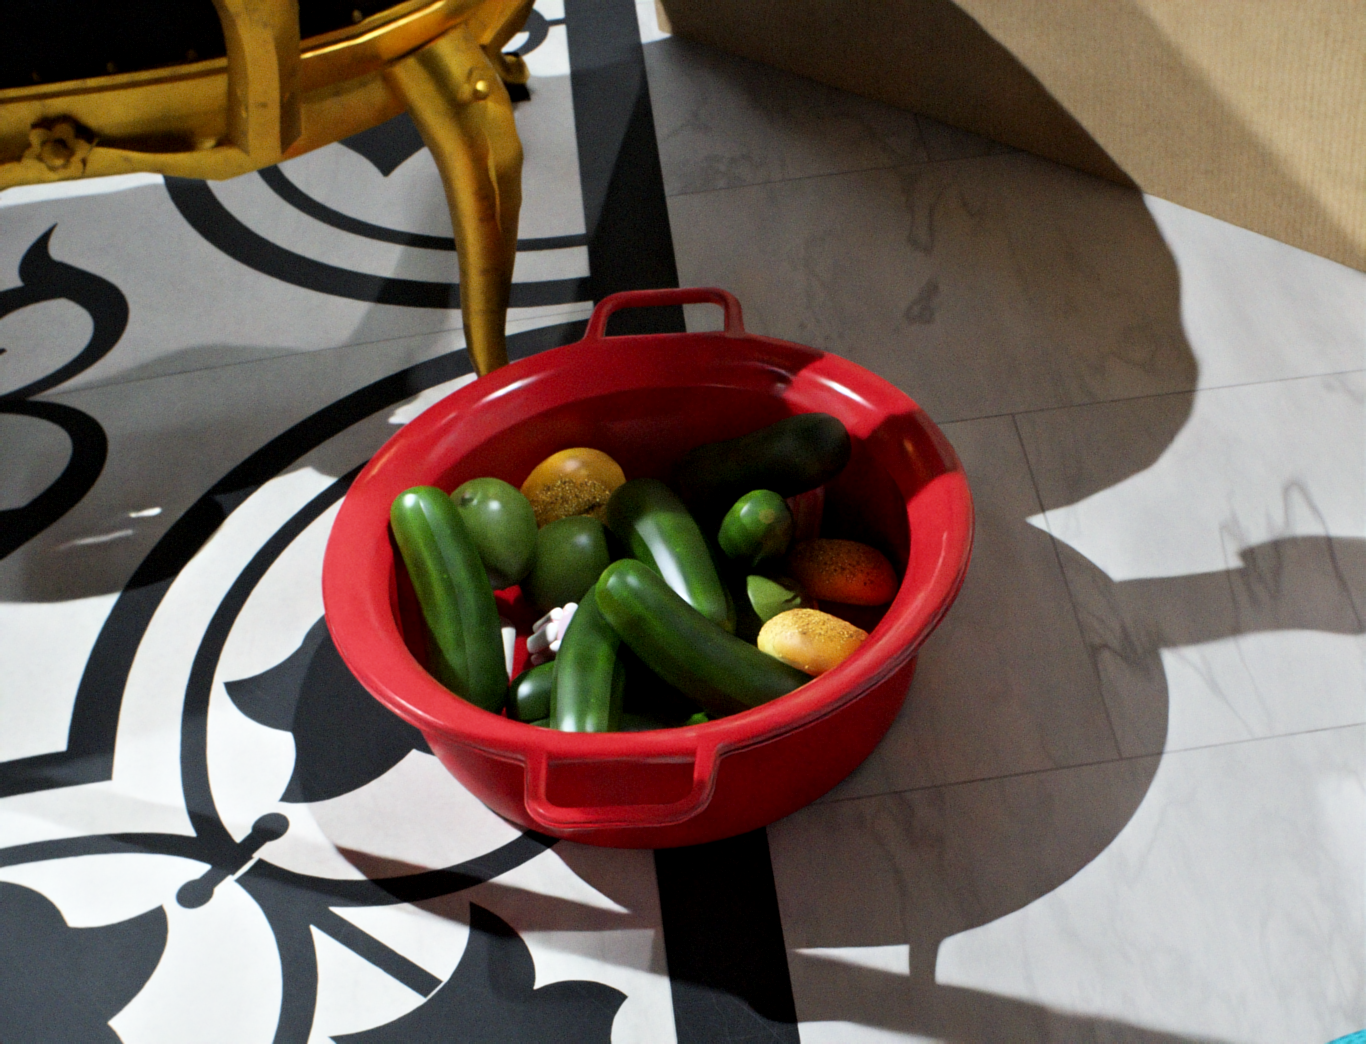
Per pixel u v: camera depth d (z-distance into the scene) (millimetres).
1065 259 1716
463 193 1416
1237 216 1728
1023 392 1607
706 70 1943
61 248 1825
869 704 1321
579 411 1467
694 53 1965
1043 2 1712
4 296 1783
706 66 1948
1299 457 1543
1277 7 1583
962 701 1403
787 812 1329
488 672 1356
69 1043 1260
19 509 1591
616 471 1478
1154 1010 1236
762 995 1259
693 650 1307
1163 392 1599
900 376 1628
